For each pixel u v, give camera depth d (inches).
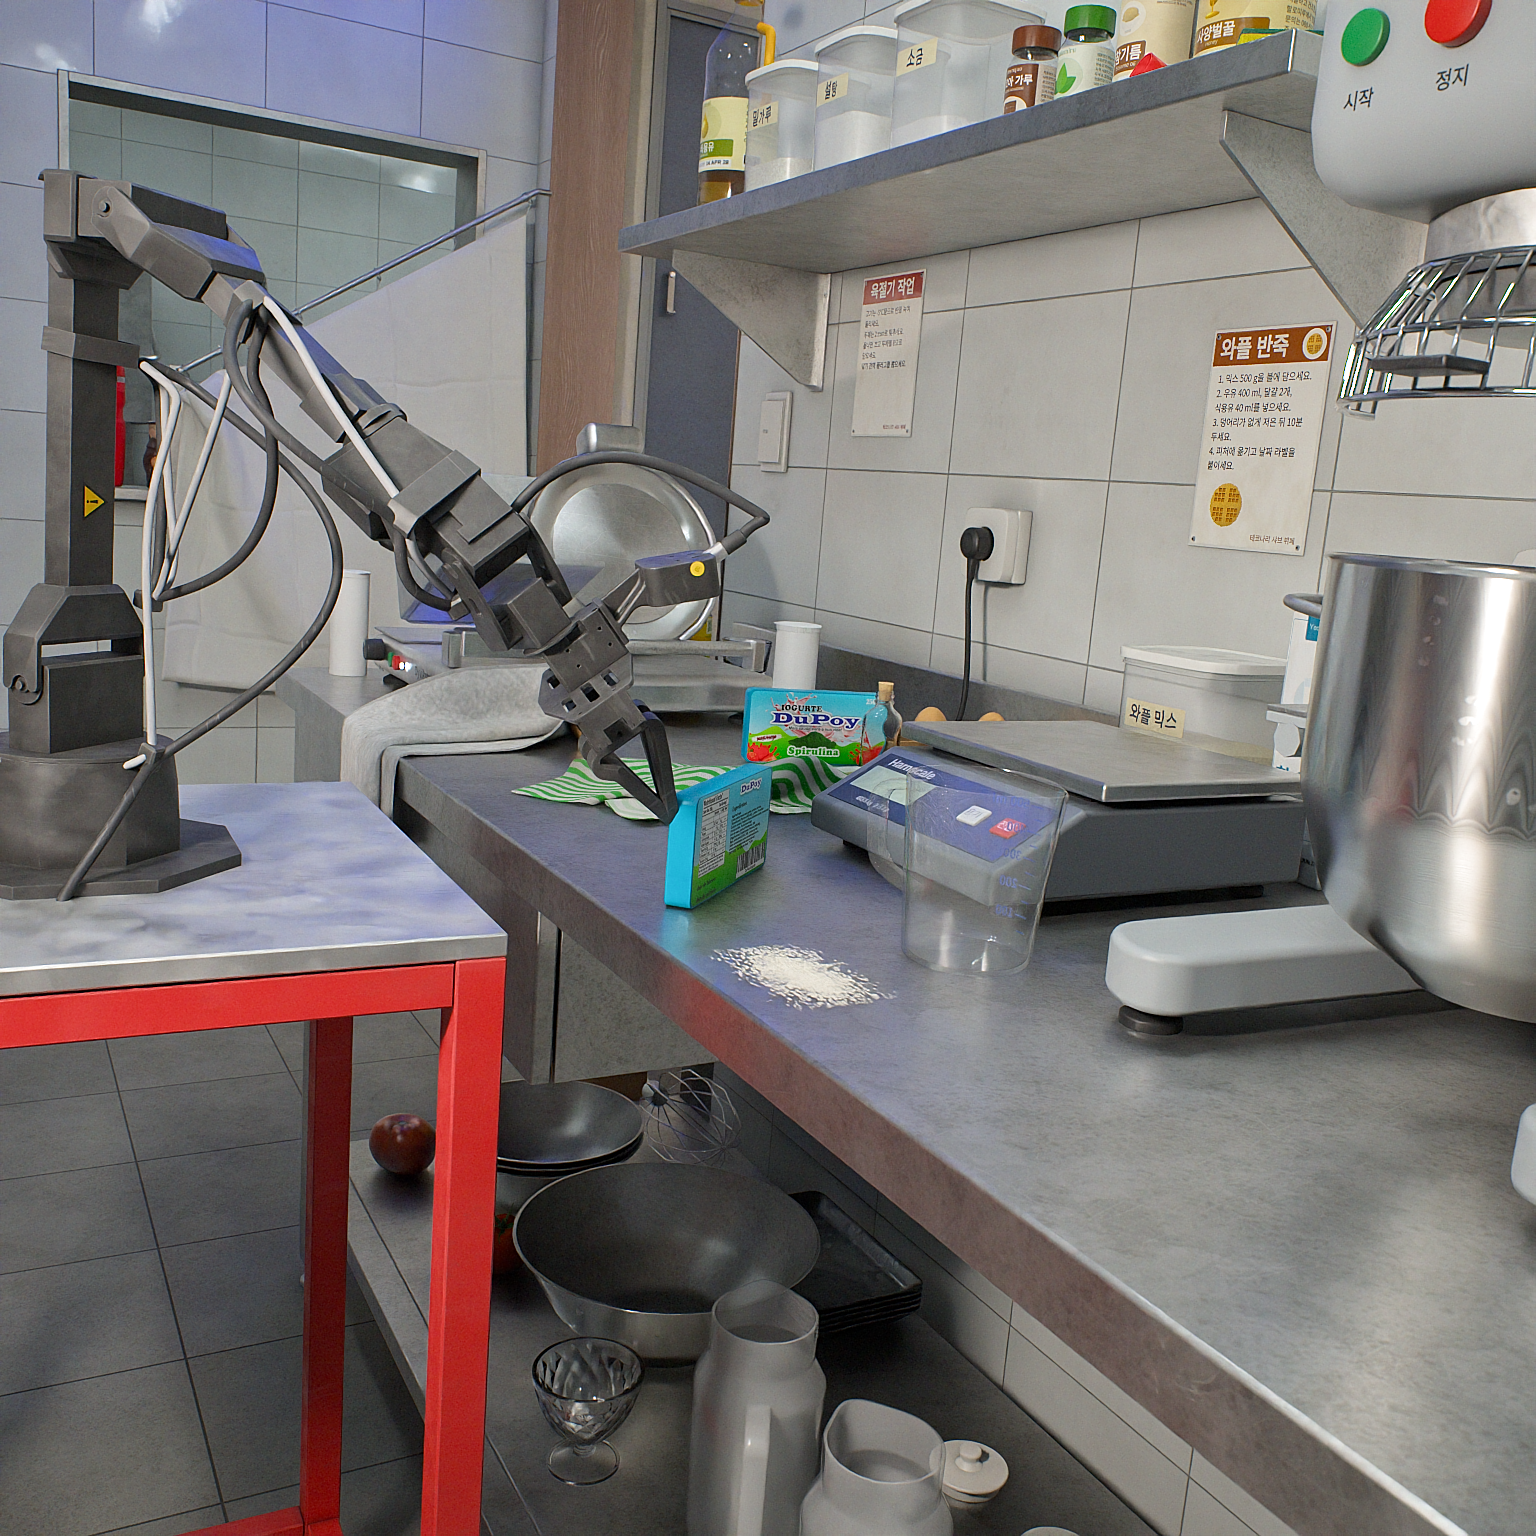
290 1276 83.26
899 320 75.85
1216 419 56.99
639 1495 55.85
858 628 80.09
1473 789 26.06
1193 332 58.07
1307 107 42.97
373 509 33.65
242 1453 68.21
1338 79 27.40
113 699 40.05
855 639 80.38
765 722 60.47
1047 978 35.38
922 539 74.62
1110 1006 33.71
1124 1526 56.30
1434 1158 26.74
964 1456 57.62
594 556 72.47
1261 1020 33.58
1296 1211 24.20
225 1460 67.65
